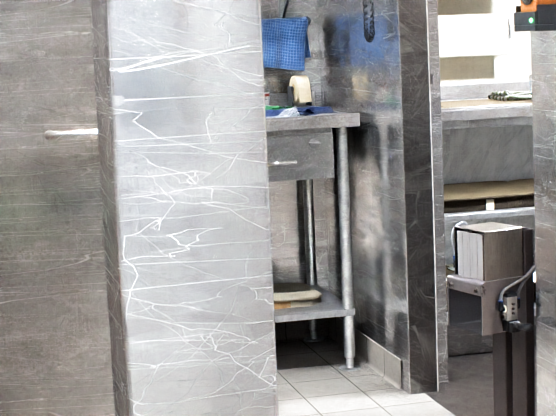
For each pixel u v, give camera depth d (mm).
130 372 1275
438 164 4356
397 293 4399
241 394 1303
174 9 1246
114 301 1320
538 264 3286
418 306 4317
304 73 5121
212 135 1268
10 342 2533
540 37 3178
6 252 2511
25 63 2471
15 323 2529
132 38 1240
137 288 1267
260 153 1280
